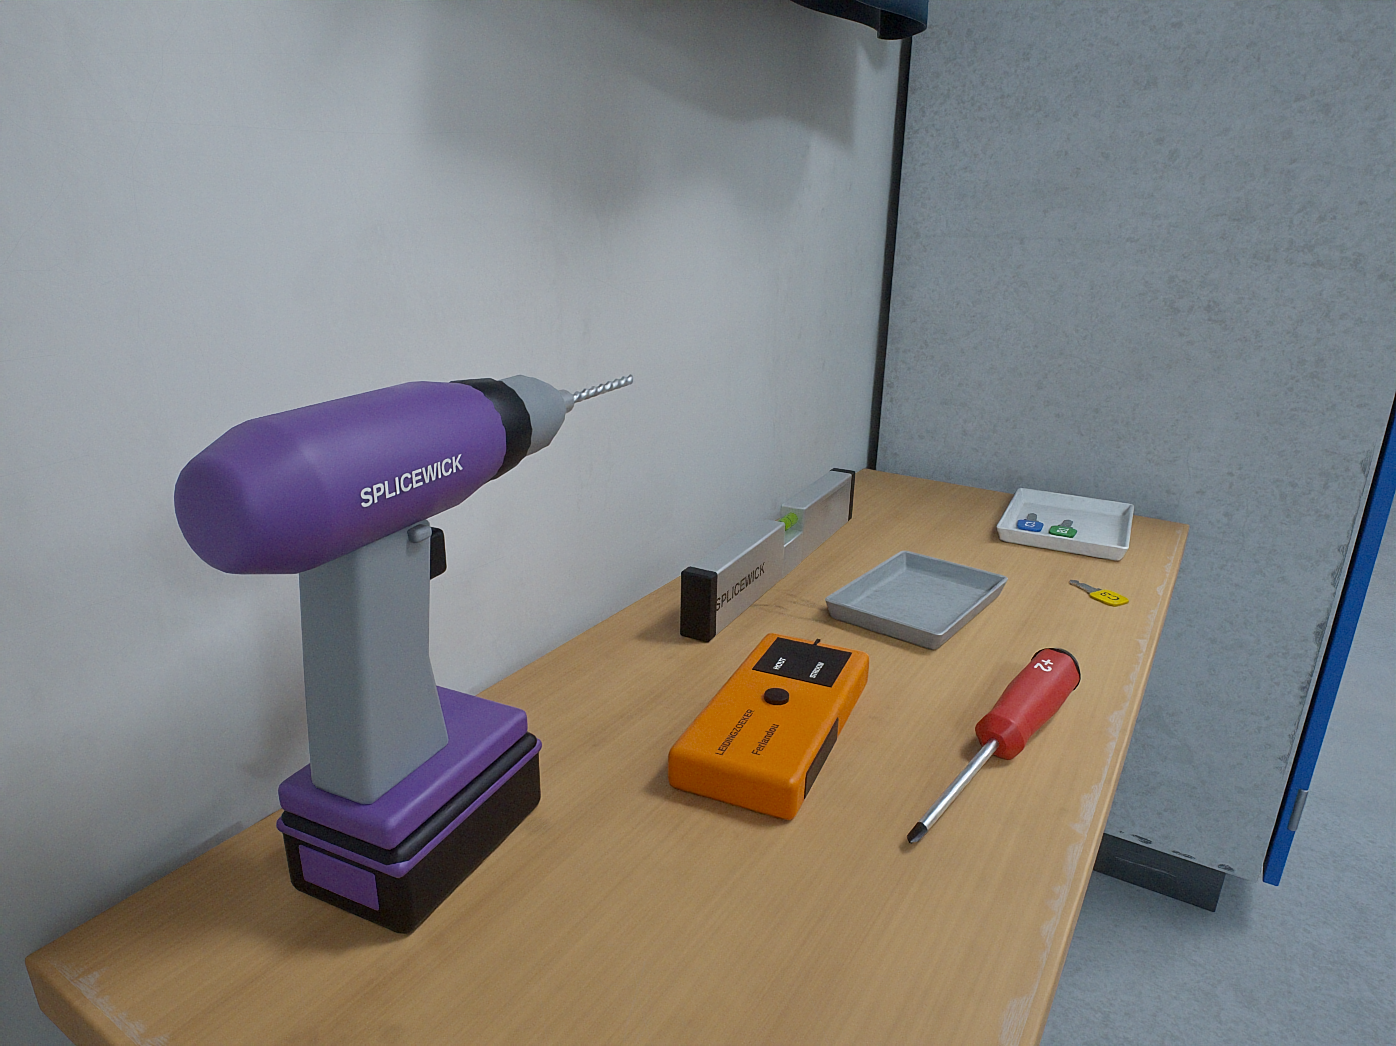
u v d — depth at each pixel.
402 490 0.317
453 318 0.489
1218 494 0.874
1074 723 0.513
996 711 0.478
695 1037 0.312
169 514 0.375
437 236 0.468
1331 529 0.829
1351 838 1.115
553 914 0.366
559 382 0.575
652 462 0.686
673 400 0.694
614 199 0.586
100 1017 0.312
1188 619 0.920
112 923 0.354
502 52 0.481
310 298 0.412
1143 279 0.858
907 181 0.952
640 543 0.693
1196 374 0.856
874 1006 0.326
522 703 0.524
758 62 0.705
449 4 0.445
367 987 0.329
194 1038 0.305
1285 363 0.814
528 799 0.419
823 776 0.461
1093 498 0.880
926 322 0.983
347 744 0.338
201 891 0.373
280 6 0.372
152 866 0.397
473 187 0.483
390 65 0.424
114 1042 0.303
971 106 0.898
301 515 0.280
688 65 0.627
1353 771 1.255
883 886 0.385
